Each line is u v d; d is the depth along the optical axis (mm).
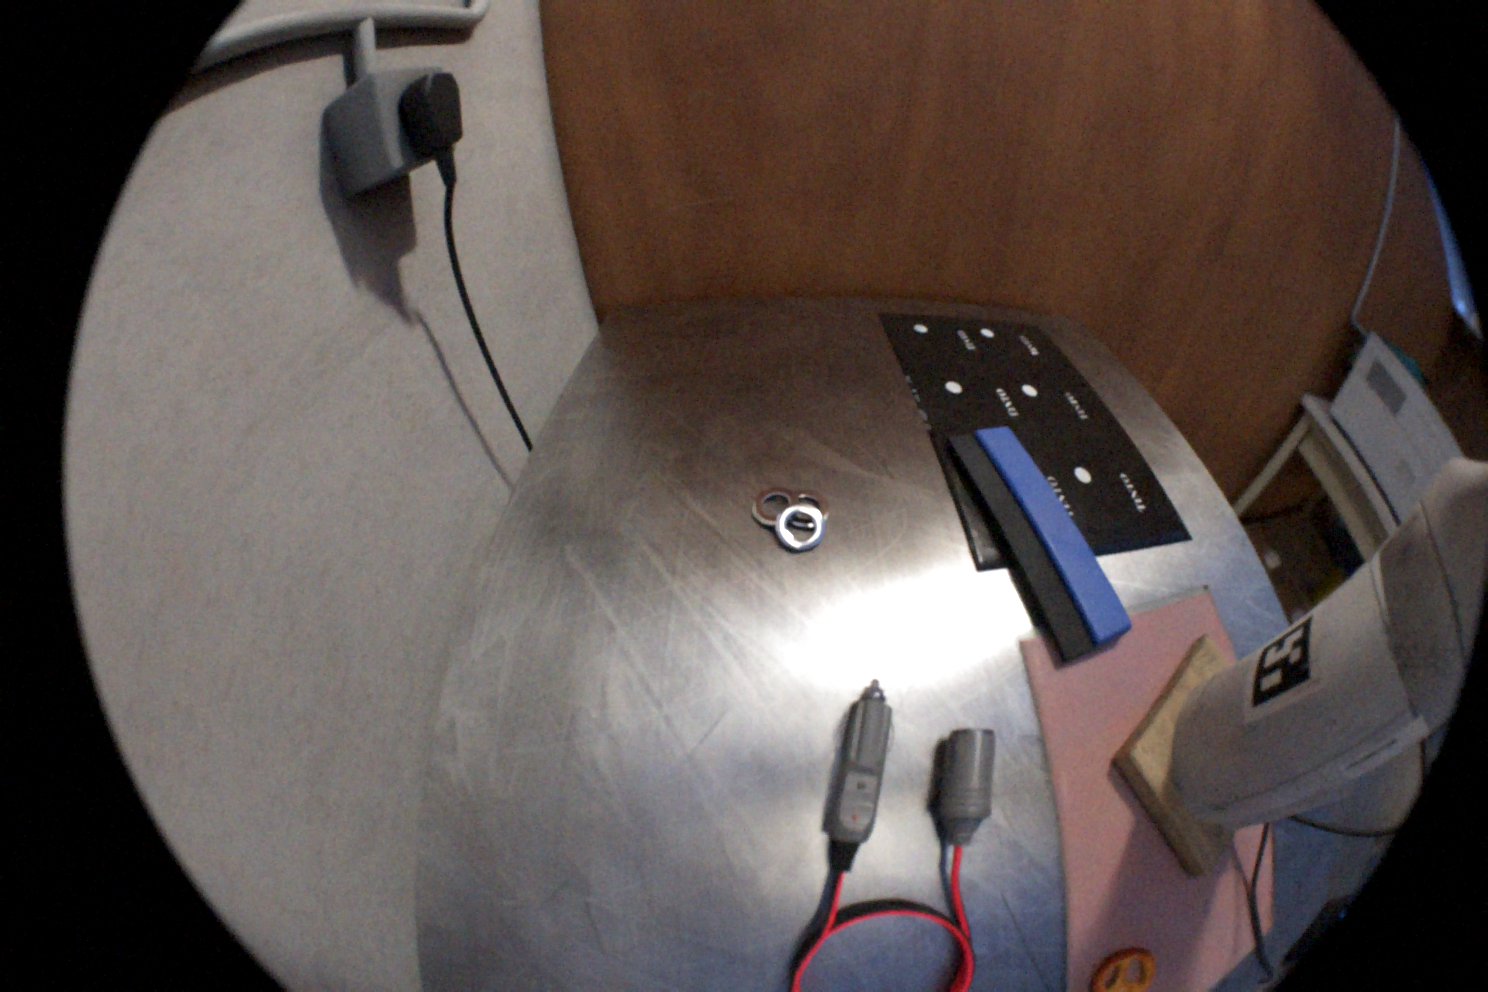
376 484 199
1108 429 325
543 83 308
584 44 285
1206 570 217
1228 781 83
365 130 105
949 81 334
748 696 191
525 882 115
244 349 87
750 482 286
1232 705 101
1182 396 679
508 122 276
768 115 380
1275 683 80
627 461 301
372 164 122
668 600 227
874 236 499
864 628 215
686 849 139
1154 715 147
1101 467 292
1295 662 73
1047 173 405
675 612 222
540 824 138
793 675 199
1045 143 374
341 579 161
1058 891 106
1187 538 239
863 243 507
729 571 240
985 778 138
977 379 369
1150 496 269
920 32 290
